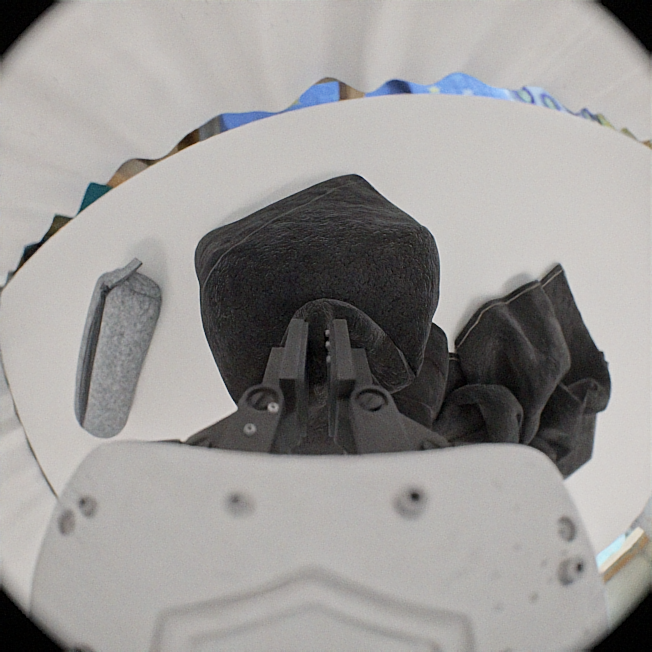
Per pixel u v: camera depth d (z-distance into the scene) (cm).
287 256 13.4
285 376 7.6
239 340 13.9
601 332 20.4
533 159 18.8
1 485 15.6
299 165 20.3
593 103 14.5
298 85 17.8
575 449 21.7
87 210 21.5
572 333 19.9
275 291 13.3
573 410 15.8
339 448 15.0
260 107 19.1
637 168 16.5
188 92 15.0
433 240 13.8
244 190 20.8
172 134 18.8
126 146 17.4
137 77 10.3
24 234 18.6
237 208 21.0
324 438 14.2
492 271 20.6
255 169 20.5
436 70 16.1
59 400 25.0
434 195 20.1
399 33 12.1
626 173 17.1
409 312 13.0
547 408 19.3
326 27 12.2
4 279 23.1
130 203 21.3
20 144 7.6
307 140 20.0
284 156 20.3
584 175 18.3
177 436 23.9
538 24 6.4
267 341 14.3
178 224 21.4
